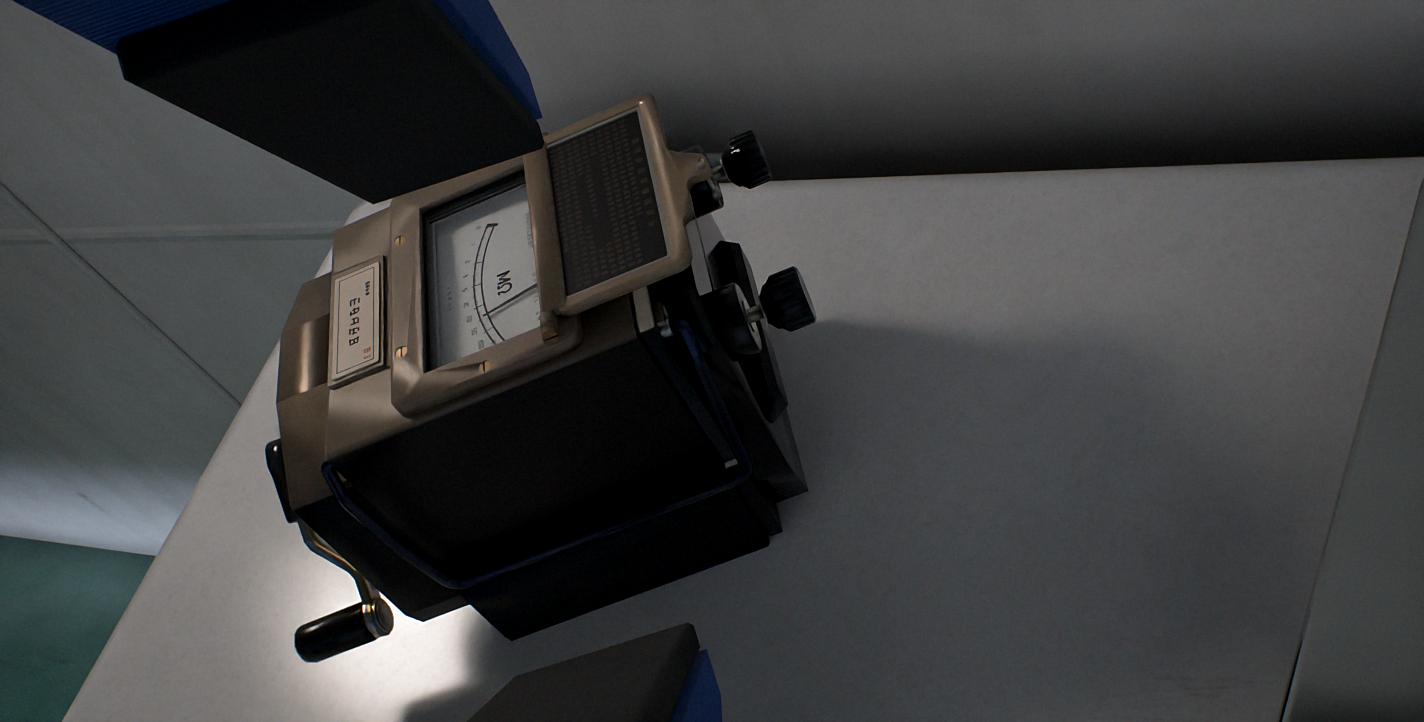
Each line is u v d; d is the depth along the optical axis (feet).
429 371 1.298
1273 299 1.477
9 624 4.945
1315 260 1.488
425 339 1.339
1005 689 1.320
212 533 1.873
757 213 1.862
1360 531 1.116
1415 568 1.081
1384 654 1.050
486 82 0.229
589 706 0.211
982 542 1.427
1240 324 1.473
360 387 1.344
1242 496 1.352
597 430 1.340
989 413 1.522
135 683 1.753
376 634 1.505
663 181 1.323
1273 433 1.381
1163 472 1.399
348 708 1.601
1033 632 1.345
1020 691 1.313
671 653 0.240
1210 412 1.422
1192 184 1.615
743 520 1.477
